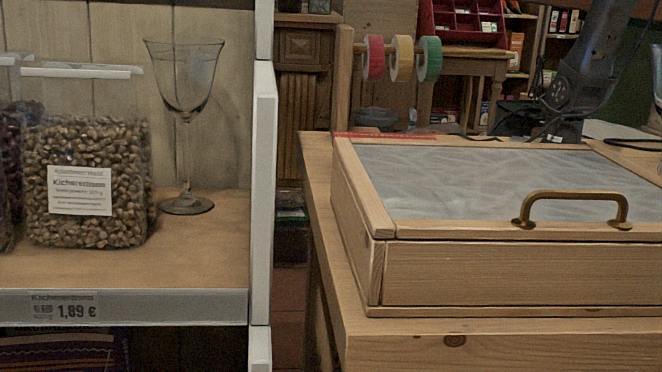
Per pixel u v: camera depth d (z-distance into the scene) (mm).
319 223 782
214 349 1026
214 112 905
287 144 3018
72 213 697
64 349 711
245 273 686
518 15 4237
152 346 1013
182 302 651
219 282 664
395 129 4356
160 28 861
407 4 3072
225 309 659
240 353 1034
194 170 929
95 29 853
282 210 2608
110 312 647
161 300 648
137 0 847
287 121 2959
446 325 568
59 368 709
